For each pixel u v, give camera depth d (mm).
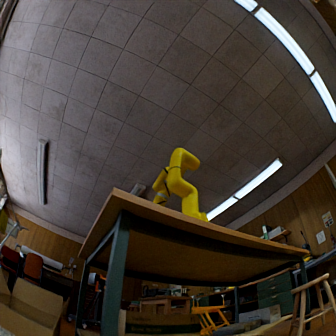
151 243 766
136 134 2830
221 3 1368
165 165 3279
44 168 3375
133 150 3059
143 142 2938
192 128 2725
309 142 2717
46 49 1705
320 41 1344
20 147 2994
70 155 3159
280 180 3476
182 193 879
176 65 2050
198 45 1837
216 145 2931
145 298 2559
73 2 1248
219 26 1618
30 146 2985
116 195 527
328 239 2091
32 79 2008
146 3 1426
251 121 2566
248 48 1780
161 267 1051
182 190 870
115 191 534
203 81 2190
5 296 376
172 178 870
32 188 4002
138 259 949
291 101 2222
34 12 1145
